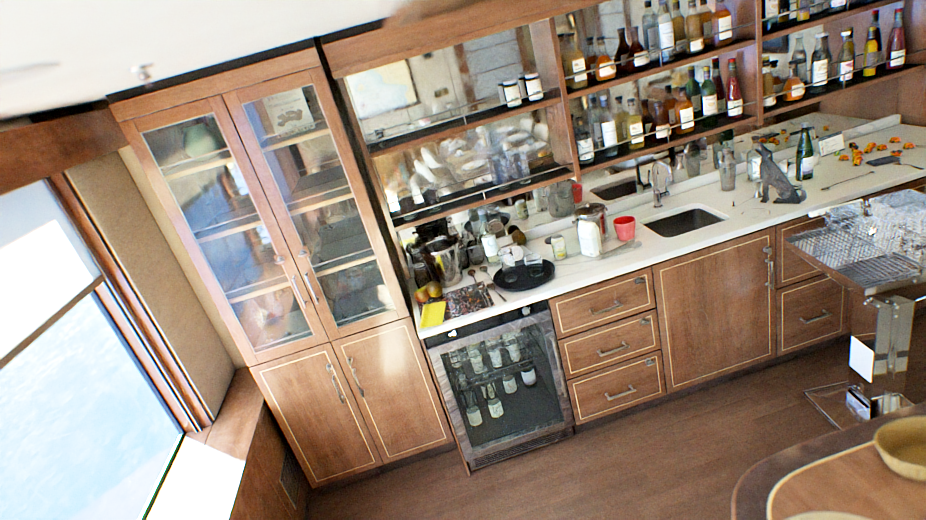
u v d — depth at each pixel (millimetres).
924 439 1390
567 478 2499
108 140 2105
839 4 2562
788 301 2582
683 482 2322
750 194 2647
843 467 1391
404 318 2435
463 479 2656
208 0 610
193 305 2567
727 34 2519
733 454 2385
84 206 1977
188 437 2369
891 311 2071
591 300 2369
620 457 2530
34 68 715
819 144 2825
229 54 1620
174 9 606
